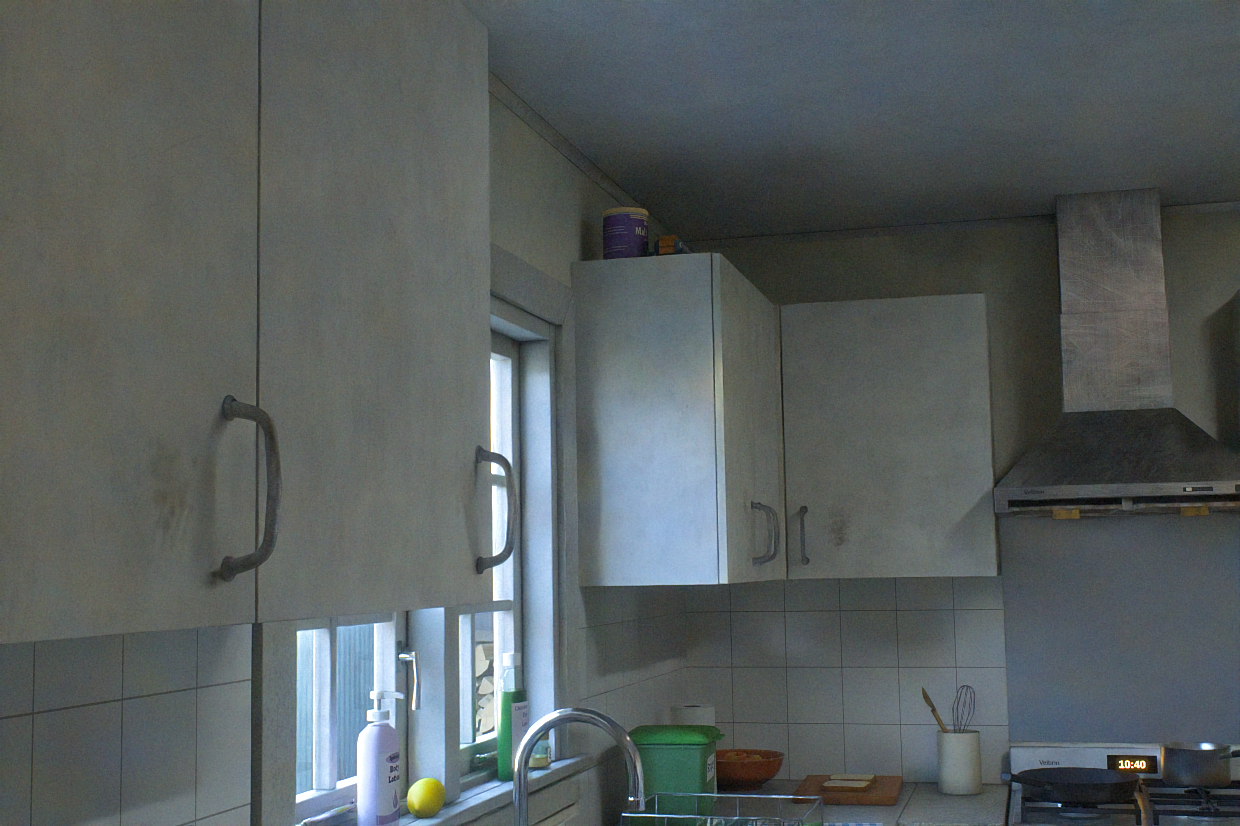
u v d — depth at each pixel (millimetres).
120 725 1614
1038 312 4056
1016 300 4074
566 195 3315
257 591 1254
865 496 3803
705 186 3689
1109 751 3852
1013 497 3563
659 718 3884
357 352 1459
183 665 1738
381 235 1526
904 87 2943
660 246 3315
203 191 1197
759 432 3608
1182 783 3627
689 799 3252
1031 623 3982
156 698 1682
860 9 2523
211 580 1183
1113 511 3732
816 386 3861
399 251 1569
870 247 4191
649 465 3227
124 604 1069
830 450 3836
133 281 1097
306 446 1348
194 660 1761
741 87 2926
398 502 1538
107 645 1598
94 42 1063
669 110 3066
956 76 2881
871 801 3659
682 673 4155
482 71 1837
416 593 1573
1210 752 3611
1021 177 3655
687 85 2908
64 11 1031
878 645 4078
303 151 1367
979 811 3544
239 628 1863
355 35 1486
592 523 3248
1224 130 3280
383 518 1501
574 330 3266
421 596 1585
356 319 1461
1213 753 3612
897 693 4054
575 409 3248
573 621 3168
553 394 3159
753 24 2584
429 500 1618
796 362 3880
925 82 2914
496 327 2974
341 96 1450
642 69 2809
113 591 1057
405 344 1573
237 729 1848
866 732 4066
